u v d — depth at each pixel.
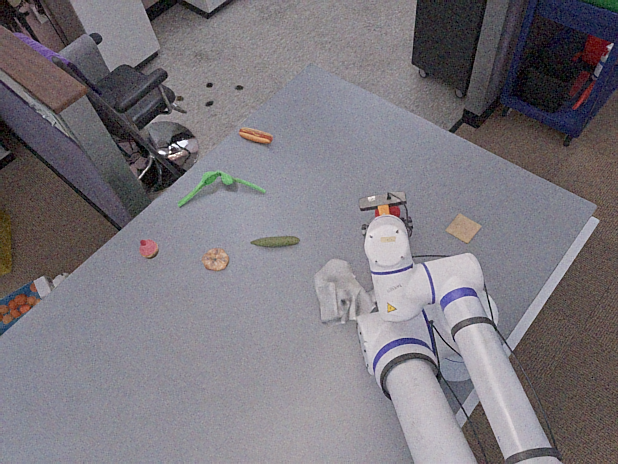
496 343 1.072
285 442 1.475
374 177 1.938
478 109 2.926
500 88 2.973
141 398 1.585
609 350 2.289
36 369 1.671
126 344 1.685
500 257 1.711
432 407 1.095
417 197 1.871
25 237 2.956
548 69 2.840
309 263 1.773
